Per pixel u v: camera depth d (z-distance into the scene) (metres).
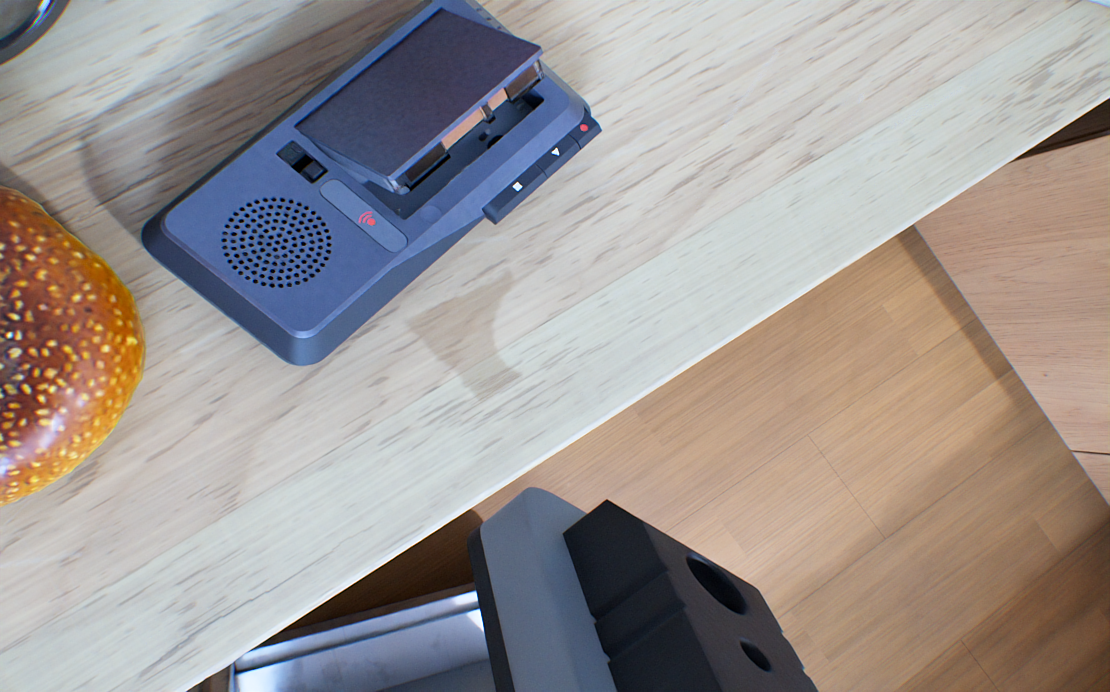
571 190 0.288
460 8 0.256
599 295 0.290
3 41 0.234
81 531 0.251
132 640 0.253
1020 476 1.357
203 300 0.260
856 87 0.315
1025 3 0.333
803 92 0.310
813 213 0.309
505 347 0.282
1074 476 1.381
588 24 0.291
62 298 0.224
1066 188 1.005
